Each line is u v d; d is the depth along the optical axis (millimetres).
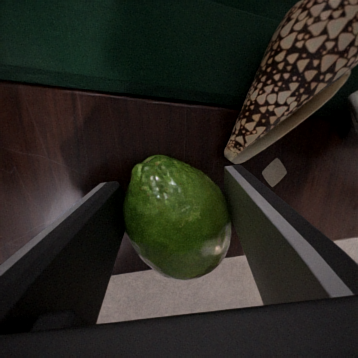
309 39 63
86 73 75
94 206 54
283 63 70
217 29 85
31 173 78
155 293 1085
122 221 71
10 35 66
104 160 85
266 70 75
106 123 81
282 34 70
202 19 82
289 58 68
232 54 90
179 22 80
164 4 77
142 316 1101
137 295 1052
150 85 82
